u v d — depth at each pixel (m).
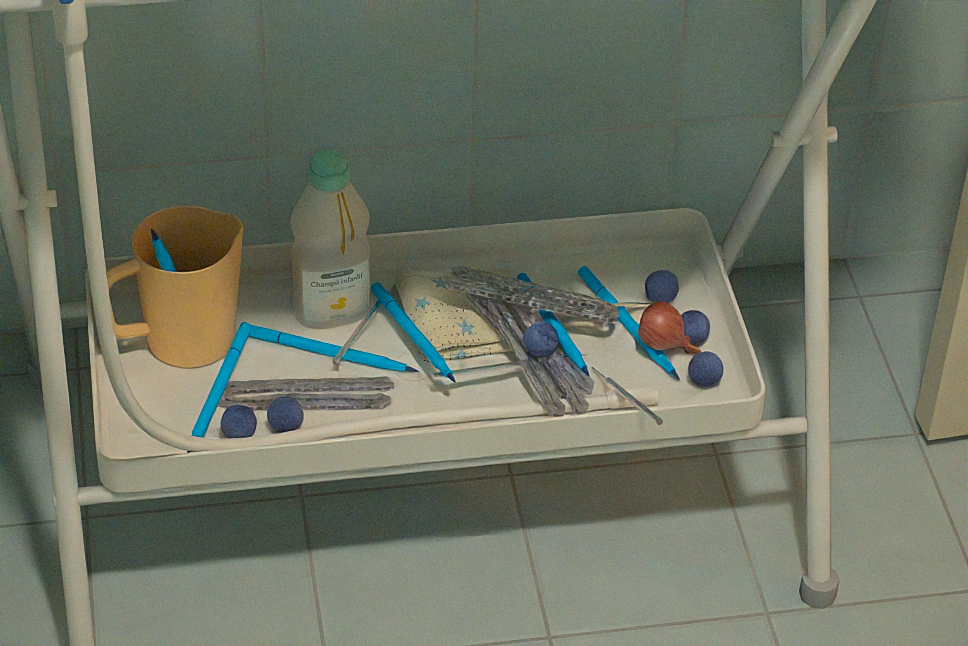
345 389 2.121
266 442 2.053
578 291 2.227
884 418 2.347
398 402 2.114
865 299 2.473
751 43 2.301
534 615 2.152
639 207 2.422
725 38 2.292
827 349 2.100
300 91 2.252
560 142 2.347
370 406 2.106
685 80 2.319
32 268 1.970
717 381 2.131
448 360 2.155
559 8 2.235
